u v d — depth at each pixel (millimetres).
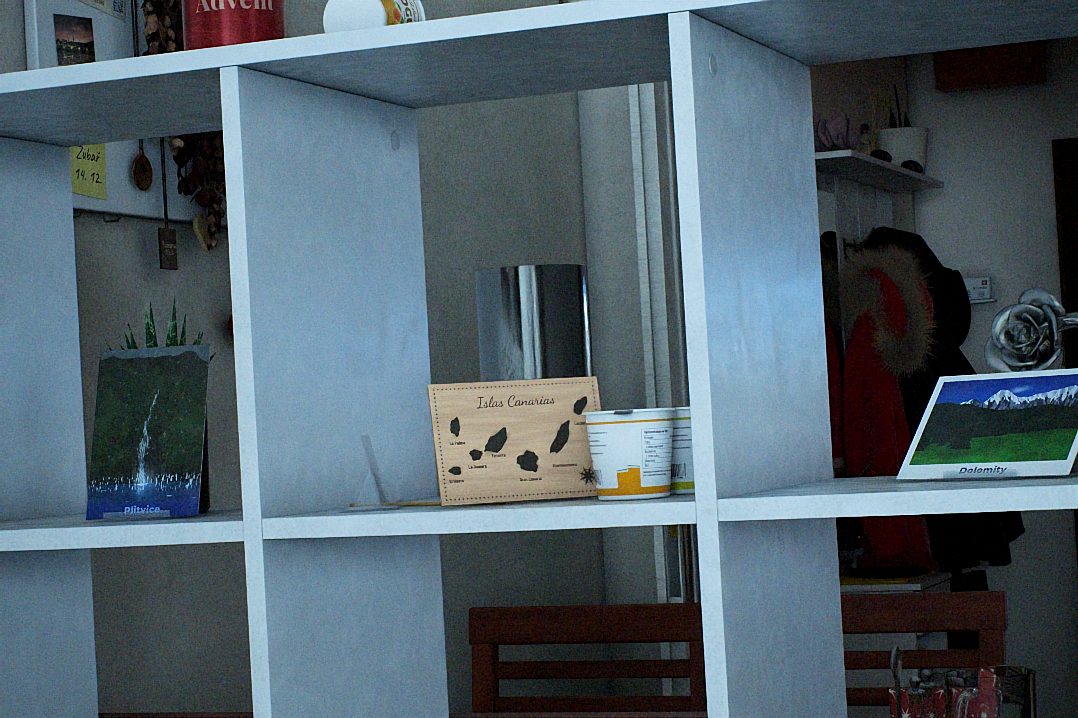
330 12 1907
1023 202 7519
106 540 1869
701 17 1717
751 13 1717
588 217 4762
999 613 3385
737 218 1772
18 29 2918
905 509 1631
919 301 6427
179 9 3148
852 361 6478
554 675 3555
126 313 3113
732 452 1724
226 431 3344
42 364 2205
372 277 2028
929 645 6421
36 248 2208
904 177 6737
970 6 1740
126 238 3125
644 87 3816
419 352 2110
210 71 1850
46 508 2197
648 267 3804
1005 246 7540
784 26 1785
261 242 1844
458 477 1814
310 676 1877
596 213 4756
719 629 1679
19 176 2189
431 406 1825
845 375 6469
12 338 2162
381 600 2006
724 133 1753
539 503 1814
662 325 3805
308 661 1876
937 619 3416
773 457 1823
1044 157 7495
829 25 1792
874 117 7198
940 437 1808
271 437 1840
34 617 2168
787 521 1849
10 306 2162
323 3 3715
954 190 7602
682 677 3477
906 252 6578
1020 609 7521
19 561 2151
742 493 1741
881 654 3446
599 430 1774
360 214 2014
